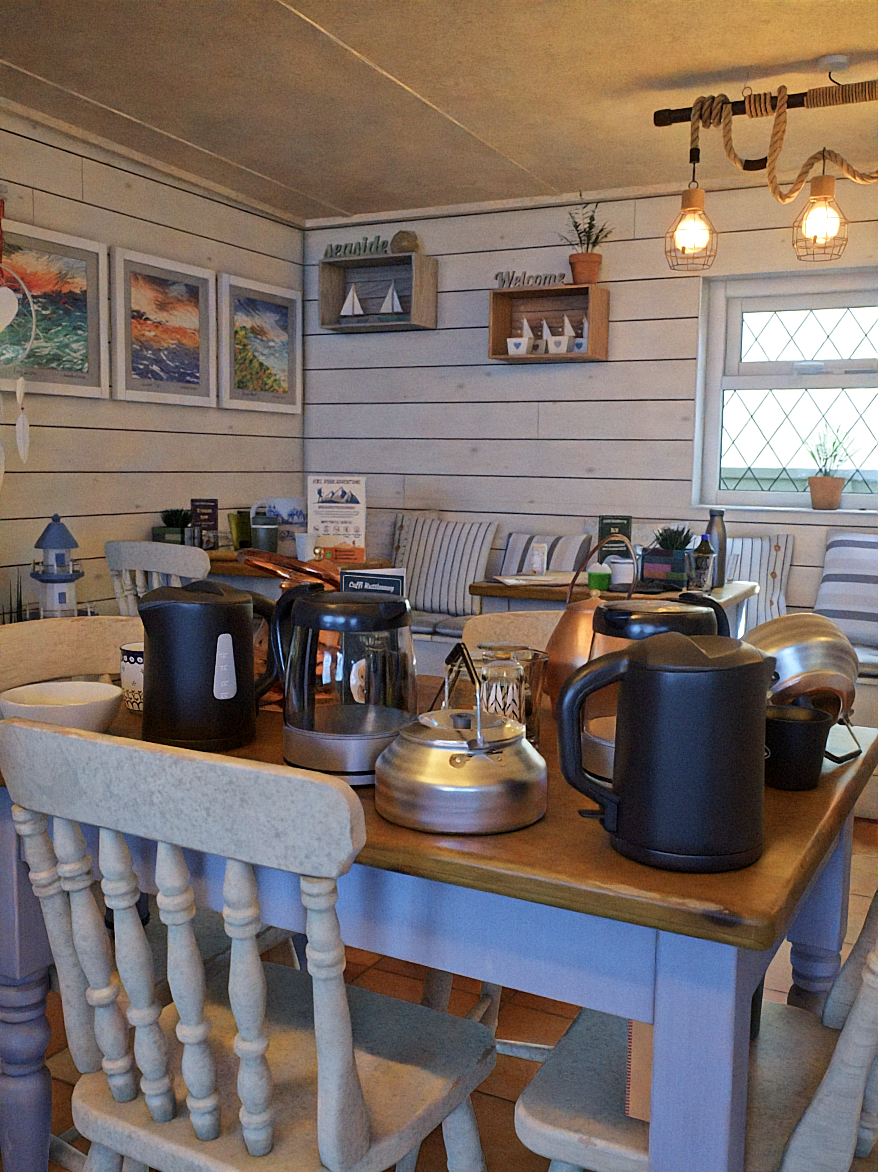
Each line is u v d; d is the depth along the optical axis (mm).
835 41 2826
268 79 3206
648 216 4212
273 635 1367
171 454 4247
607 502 4388
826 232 2932
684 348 4194
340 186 4317
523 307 4459
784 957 2574
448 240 4601
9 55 3085
